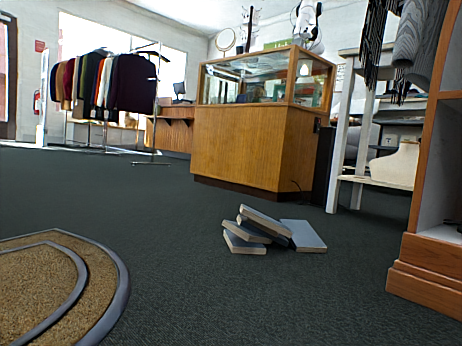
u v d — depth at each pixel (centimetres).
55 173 226.7
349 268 95.4
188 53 788.5
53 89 514.2
